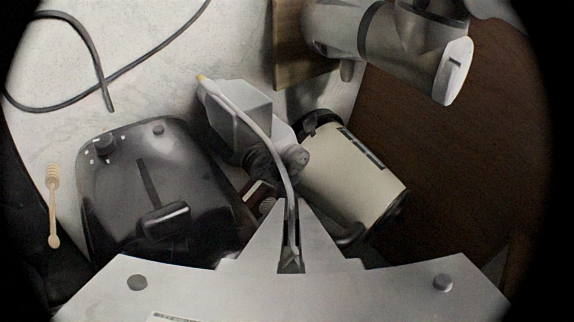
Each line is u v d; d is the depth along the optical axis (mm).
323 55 336
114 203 164
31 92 143
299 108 424
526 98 228
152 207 170
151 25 200
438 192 424
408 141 455
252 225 189
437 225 438
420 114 416
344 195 379
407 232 509
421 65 213
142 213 164
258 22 276
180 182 194
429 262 59
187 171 205
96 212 156
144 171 191
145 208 168
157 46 215
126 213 160
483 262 347
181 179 196
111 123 231
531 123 230
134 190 177
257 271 75
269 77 342
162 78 244
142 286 51
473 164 347
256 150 281
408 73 234
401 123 457
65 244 249
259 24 278
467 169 360
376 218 349
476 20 259
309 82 400
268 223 120
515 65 229
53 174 186
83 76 180
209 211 180
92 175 180
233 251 166
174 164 207
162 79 245
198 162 218
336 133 426
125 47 196
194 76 269
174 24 215
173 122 257
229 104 182
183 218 146
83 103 195
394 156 493
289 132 341
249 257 89
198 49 251
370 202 357
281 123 354
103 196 166
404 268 59
